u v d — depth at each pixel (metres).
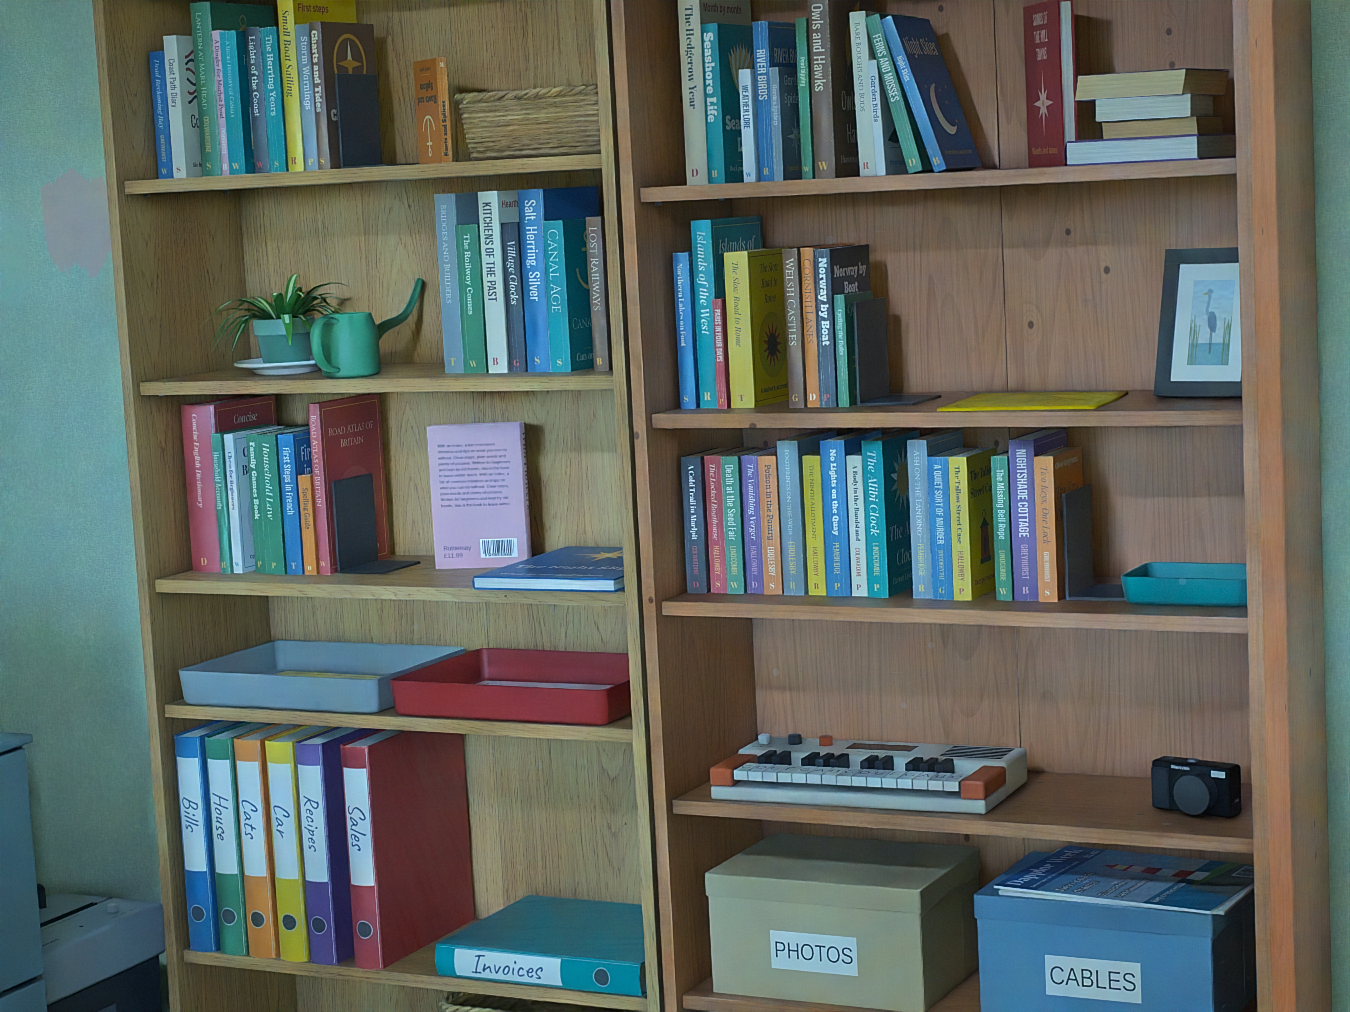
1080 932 3.215
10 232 4.161
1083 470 3.391
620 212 3.331
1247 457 3.004
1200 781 3.167
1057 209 3.360
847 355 3.313
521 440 3.669
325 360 3.541
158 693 3.759
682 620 3.442
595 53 3.623
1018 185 3.379
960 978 3.440
